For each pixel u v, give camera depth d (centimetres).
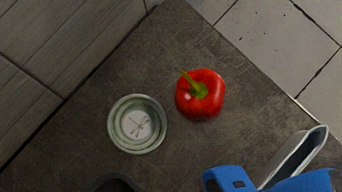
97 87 129.3
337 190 91.1
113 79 129.9
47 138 126.8
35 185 125.4
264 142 133.0
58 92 124.0
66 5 93.9
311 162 134.0
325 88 225.9
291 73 224.7
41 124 130.5
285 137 133.8
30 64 99.3
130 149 127.2
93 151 127.8
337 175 93.2
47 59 104.4
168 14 132.9
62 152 126.9
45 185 125.7
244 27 224.1
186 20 133.3
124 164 128.5
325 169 94.1
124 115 128.6
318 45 227.2
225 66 133.5
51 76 112.9
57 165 126.5
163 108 130.8
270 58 224.2
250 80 134.0
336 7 229.6
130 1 119.9
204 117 127.1
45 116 128.7
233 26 223.5
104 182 125.8
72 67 119.7
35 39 93.4
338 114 225.6
